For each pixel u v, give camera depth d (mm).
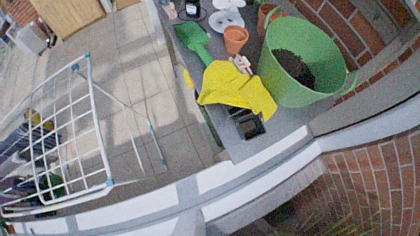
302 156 669
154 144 1326
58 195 1033
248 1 637
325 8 406
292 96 391
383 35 232
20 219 853
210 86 457
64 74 1561
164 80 1525
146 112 1417
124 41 1700
